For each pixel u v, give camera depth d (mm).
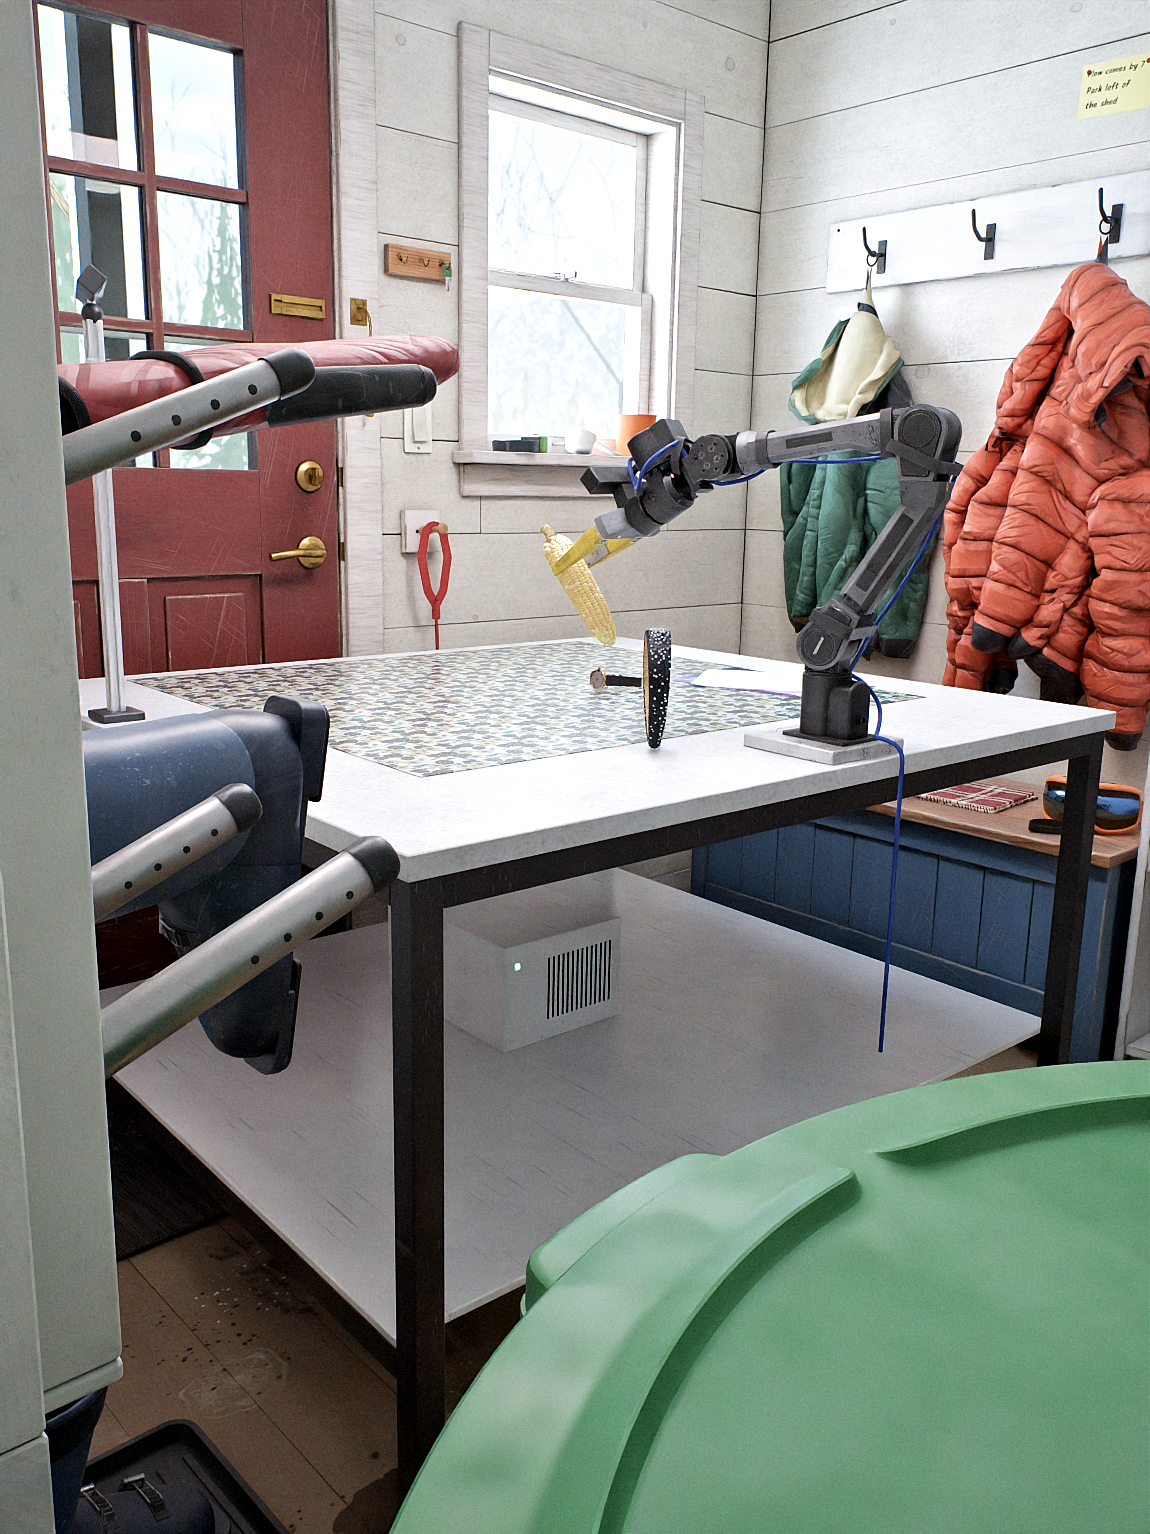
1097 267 2476
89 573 2281
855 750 1602
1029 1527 313
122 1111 2245
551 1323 385
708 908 2690
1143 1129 508
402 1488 1357
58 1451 1142
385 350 780
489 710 1910
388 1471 1453
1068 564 2558
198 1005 682
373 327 2551
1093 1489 325
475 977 2026
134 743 974
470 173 2641
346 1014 2125
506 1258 1466
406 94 2530
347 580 2617
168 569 2377
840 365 2987
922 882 2665
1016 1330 385
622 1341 377
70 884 552
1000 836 2478
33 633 523
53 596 526
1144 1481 328
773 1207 443
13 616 517
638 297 3106
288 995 1099
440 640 2816
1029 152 2709
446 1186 1613
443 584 2716
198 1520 1300
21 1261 406
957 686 2809
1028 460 2591
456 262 2676
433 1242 1287
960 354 2888
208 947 694
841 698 1617
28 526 515
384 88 2496
